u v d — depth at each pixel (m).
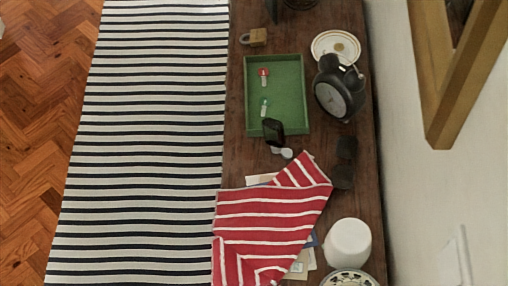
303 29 1.158
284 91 1.085
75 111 2.067
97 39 2.202
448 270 0.604
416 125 0.798
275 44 1.141
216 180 1.922
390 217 0.987
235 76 1.107
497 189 0.498
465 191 0.585
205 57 2.156
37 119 2.053
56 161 1.974
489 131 0.517
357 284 0.835
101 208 1.879
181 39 2.200
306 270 0.925
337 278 0.847
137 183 1.923
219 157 1.962
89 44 2.207
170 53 2.171
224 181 1.005
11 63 2.171
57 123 2.044
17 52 2.195
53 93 2.104
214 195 1.897
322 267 0.932
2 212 1.889
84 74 2.141
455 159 0.618
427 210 0.737
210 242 1.822
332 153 1.028
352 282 0.836
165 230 1.844
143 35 2.209
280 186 0.984
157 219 1.863
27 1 2.315
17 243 1.839
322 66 0.957
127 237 1.835
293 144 1.038
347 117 1.010
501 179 0.489
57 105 2.079
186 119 2.033
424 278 0.753
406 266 0.861
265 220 0.959
